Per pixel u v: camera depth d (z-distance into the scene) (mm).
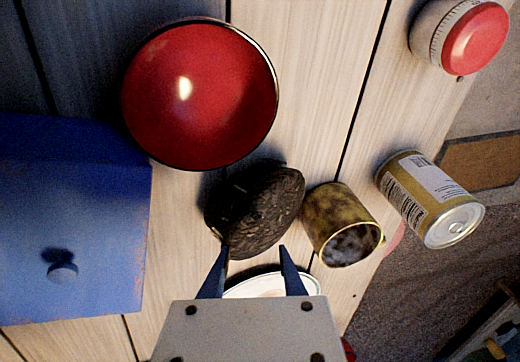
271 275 499
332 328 155
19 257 270
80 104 279
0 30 233
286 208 329
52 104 283
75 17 239
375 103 364
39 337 467
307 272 558
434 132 419
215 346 148
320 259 387
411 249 2126
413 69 349
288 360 139
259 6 269
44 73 257
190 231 413
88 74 266
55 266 263
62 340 486
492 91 1418
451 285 2697
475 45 276
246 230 314
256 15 273
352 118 377
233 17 269
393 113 380
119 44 258
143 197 266
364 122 377
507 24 275
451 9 279
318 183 421
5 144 231
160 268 442
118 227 278
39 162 224
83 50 254
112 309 348
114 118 295
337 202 390
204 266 465
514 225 2309
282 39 291
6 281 283
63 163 229
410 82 358
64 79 264
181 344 150
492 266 2674
